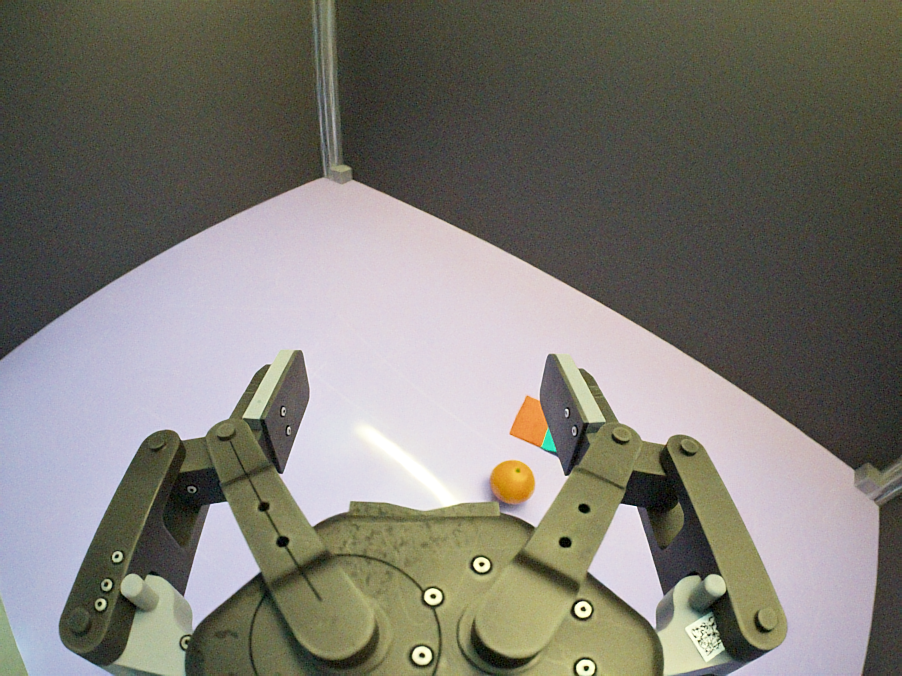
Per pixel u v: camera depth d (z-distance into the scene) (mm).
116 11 353
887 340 330
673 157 445
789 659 258
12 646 540
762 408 524
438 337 581
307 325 578
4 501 298
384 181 859
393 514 73
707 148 406
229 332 555
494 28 489
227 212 775
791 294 419
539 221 657
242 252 698
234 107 646
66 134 406
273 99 704
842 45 215
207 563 329
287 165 835
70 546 295
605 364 568
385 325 590
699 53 341
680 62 364
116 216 564
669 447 88
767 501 410
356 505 74
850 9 183
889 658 186
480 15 487
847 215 314
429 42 571
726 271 477
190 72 530
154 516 64
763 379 509
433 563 63
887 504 362
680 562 71
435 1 512
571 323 624
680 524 87
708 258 487
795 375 464
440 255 724
